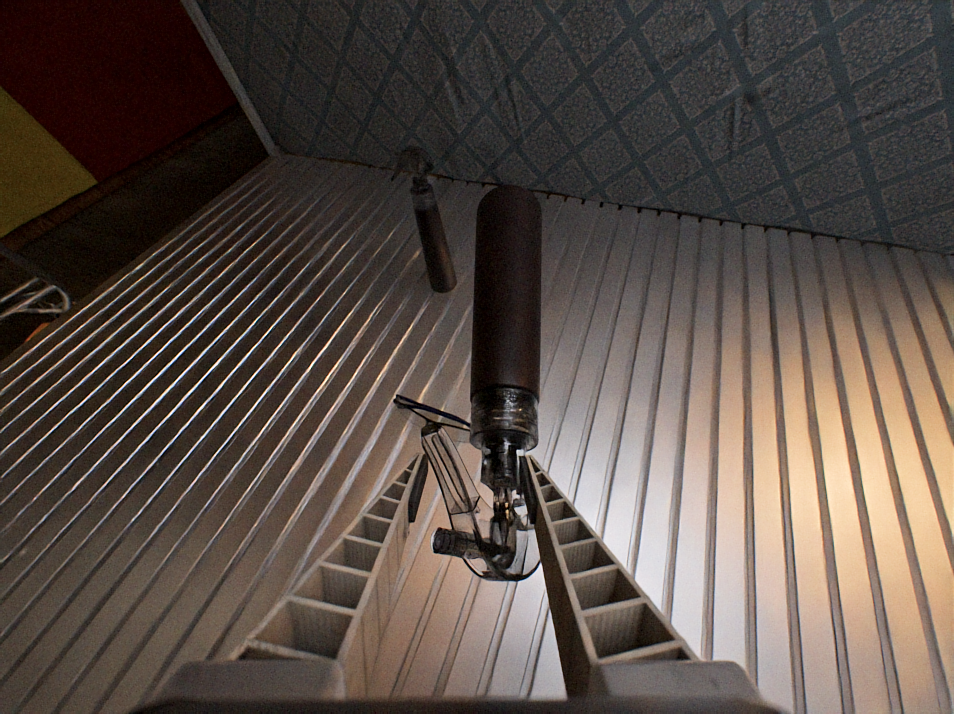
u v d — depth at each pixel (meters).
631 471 0.436
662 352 0.537
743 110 0.550
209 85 2.548
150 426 0.514
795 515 0.398
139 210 2.145
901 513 0.397
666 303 0.596
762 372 0.500
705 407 0.476
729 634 0.345
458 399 0.507
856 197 0.588
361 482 0.450
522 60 0.597
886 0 0.420
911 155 0.522
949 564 0.365
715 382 0.509
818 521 0.394
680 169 0.648
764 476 0.423
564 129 0.665
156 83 2.279
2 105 1.772
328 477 0.456
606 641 0.072
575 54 0.569
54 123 1.940
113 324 0.634
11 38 1.742
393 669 0.346
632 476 0.433
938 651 0.330
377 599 0.078
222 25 0.735
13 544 0.434
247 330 0.607
